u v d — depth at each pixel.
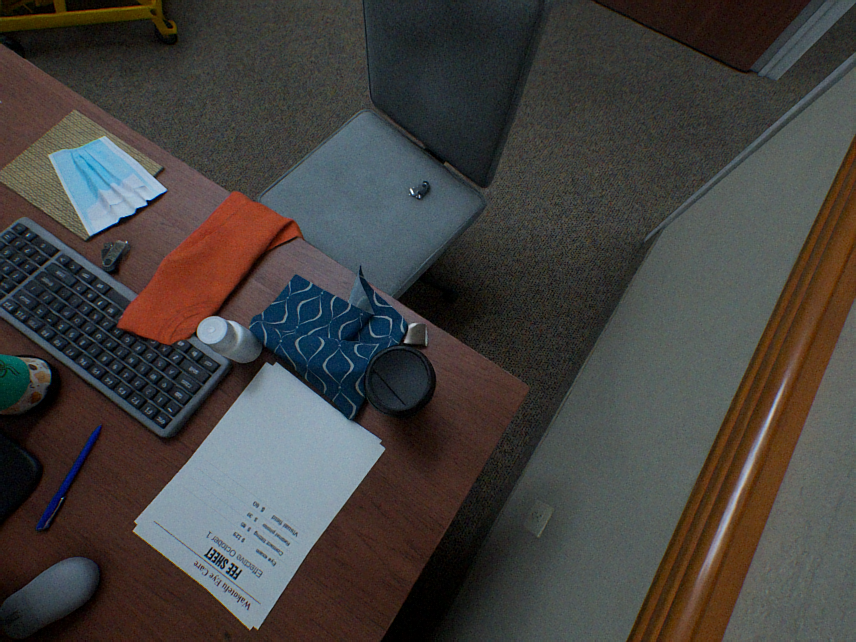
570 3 1.800
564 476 0.863
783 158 0.826
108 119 0.676
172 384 0.535
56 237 0.611
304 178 0.978
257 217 0.620
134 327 0.546
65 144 0.655
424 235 0.939
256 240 0.601
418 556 0.506
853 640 0.266
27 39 1.657
